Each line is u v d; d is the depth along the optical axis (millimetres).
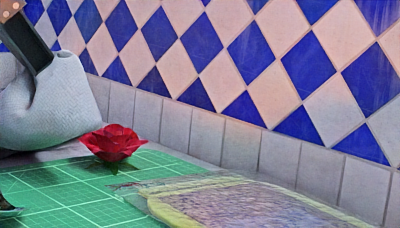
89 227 528
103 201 587
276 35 659
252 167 697
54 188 606
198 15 737
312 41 629
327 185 629
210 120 735
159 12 782
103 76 870
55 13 942
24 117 586
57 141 594
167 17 773
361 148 599
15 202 563
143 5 802
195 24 740
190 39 747
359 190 603
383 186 584
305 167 647
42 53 616
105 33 859
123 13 829
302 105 644
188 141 763
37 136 589
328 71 618
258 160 691
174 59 769
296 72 646
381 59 577
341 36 605
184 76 759
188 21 749
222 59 714
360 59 593
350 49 599
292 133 654
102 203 582
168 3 769
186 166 710
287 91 655
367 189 597
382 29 573
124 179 650
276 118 668
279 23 655
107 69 863
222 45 714
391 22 566
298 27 639
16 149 644
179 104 769
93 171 665
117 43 843
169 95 780
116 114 856
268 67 672
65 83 585
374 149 589
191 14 744
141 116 820
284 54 656
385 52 575
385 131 579
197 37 739
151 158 727
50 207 560
